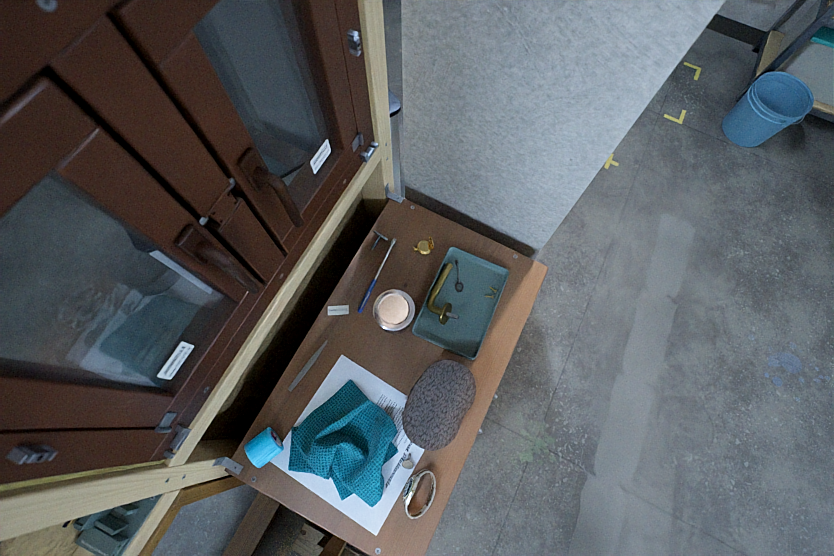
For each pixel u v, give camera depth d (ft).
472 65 2.141
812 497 5.474
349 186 2.650
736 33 8.075
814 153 7.340
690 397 5.804
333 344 2.969
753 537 5.276
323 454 2.576
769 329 6.205
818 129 7.522
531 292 3.182
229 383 2.277
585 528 5.187
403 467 2.710
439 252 3.247
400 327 2.764
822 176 7.185
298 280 2.525
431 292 3.071
